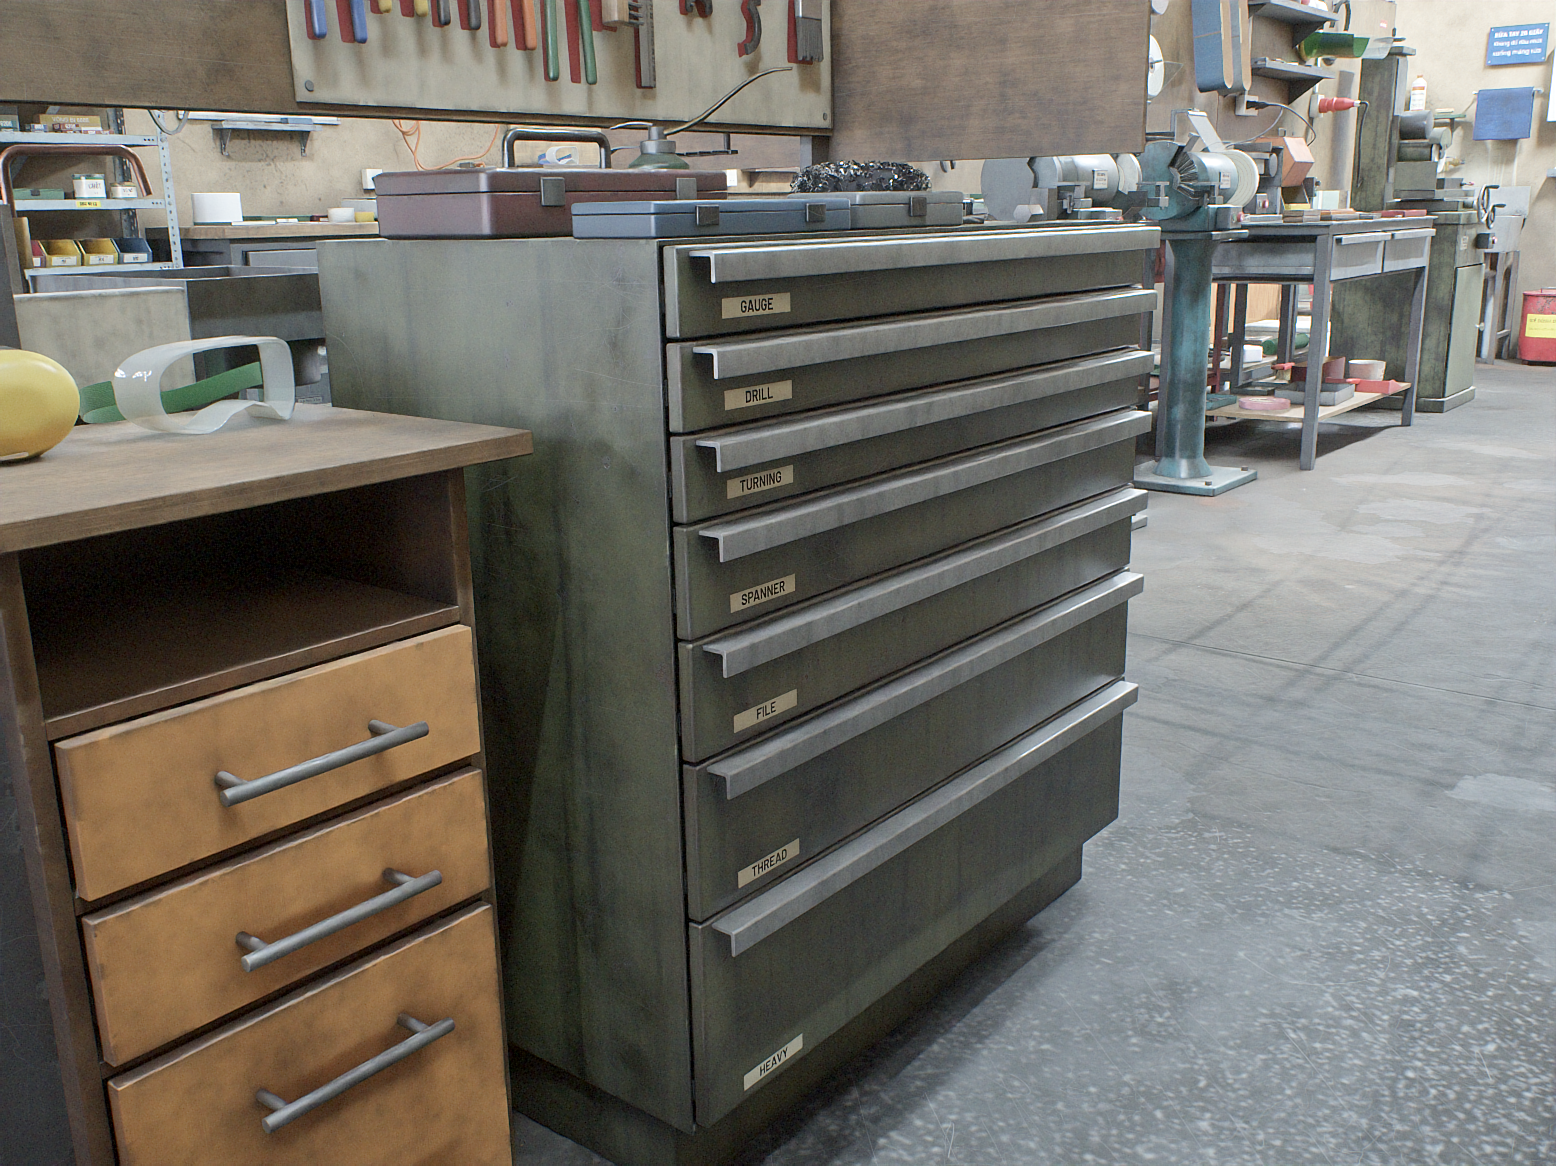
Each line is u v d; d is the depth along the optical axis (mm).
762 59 1872
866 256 1256
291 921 1063
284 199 5211
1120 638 1863
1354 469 4949
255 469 1006
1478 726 2538
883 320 1336
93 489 943
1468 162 8134
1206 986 1717
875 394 1343
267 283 1472
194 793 985
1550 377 7307
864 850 1402
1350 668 2863
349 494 1231
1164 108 4961
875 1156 1422
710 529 1174
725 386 1172
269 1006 1071
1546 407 6290
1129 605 3340
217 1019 1045
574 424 1212
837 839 1403
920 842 1531
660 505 1168
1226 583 3514
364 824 1103
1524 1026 1622
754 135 2107
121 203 4424
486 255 1237
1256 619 3209
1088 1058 1577
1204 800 2248
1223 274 5046
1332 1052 1580
